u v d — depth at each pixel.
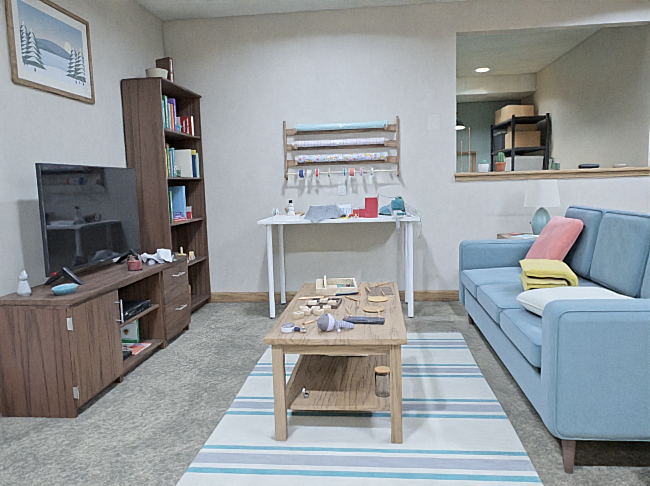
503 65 6.400
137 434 2.127
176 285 3.422
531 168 6.541
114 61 3.494
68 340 2.258
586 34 5.114
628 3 3.921
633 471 1.751
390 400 1.991
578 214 3.076
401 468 1.804
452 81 4.116
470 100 7.605
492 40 5.227
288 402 2.077
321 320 2.001
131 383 2.689
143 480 1.789
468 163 7.866
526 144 6.567
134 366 2.936
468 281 3.149
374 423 2.148
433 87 4.136
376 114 4.205
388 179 4.255
